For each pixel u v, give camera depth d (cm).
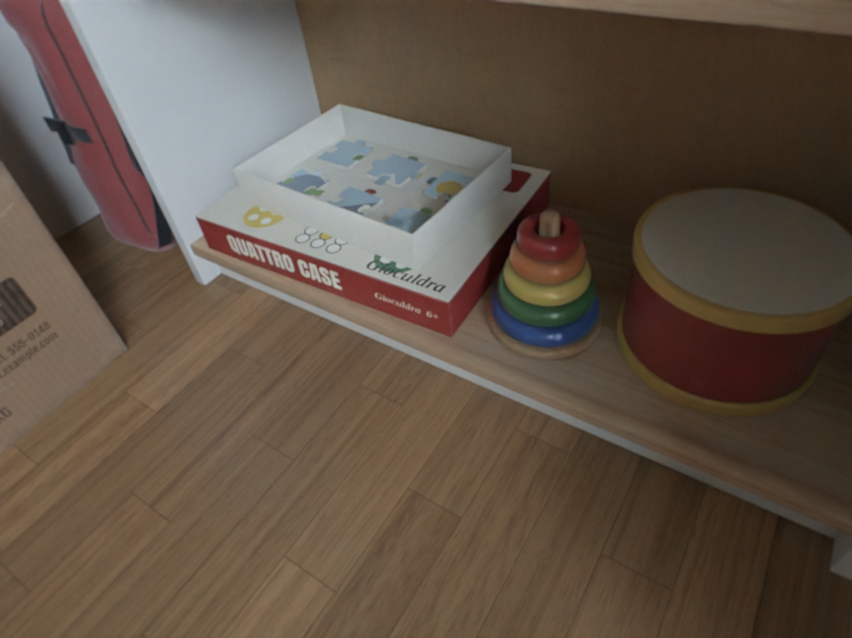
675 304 45.3
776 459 46.5
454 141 71.0
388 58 75.2
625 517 51.3
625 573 47.9
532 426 59.0
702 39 53.9
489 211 65.8
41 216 89.1
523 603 46.9
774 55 51.6
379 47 74.8
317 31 78.8
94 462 60.6
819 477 45.1
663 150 62.7
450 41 68.6
